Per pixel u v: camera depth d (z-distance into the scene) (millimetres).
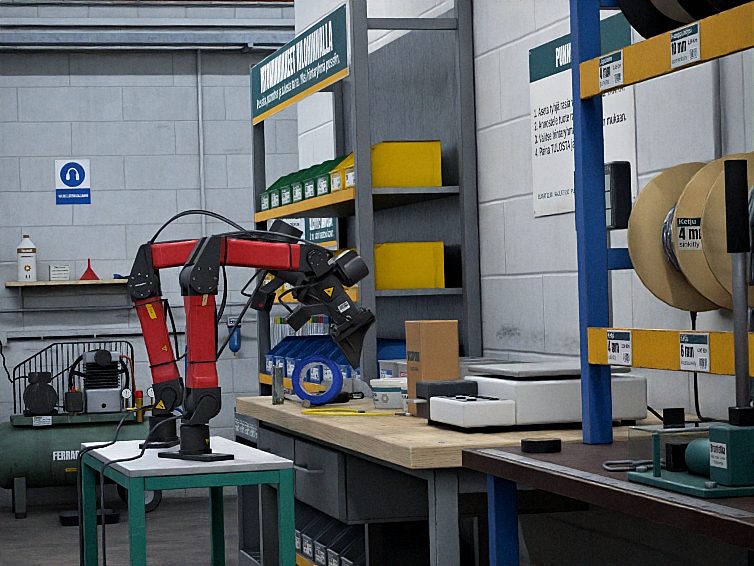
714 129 3655
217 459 3942
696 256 2960
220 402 4015
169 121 11147
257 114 6590
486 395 3682
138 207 11098
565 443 3316
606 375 3187
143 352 11093
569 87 4494
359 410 4130
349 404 4531
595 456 2957
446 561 3292
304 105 7510
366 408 4355
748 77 3548
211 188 11199
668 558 3990
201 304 4006
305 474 4353
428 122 5673
